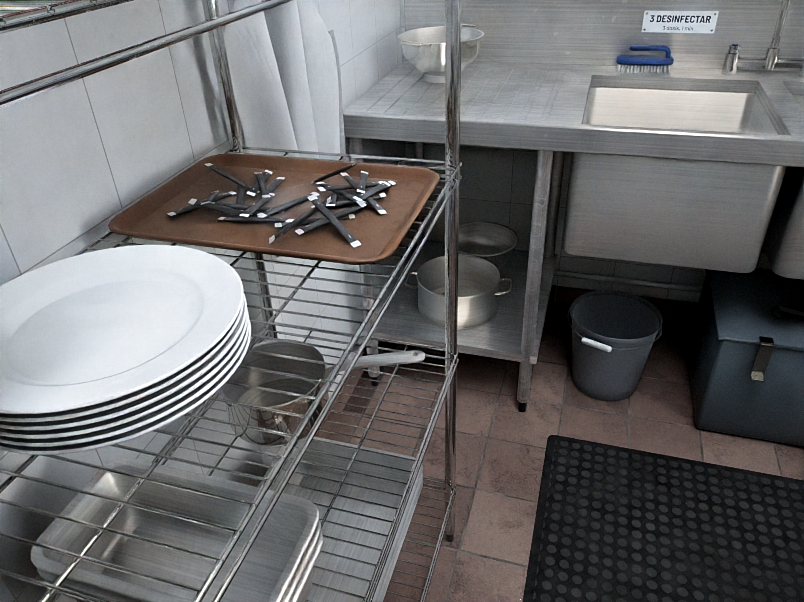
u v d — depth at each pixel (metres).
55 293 0.651
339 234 0.849
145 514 0.906
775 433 1.805
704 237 1.551
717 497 1.677
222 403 1.321
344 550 1.313
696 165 1.467
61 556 0.793
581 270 2.398
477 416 1.974
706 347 1.868
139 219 0.911
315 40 1.370
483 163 2.284
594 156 1.525
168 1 1.001
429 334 1.957
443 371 2.163
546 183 1.557
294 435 0.548
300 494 1.439
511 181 2.289
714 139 1.362
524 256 2.339
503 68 1.993
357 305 2.060
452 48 0.950
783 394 1.731
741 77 1.801
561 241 2.358
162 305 0.631
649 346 1.897
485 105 1.659
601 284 2.404
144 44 0.306
